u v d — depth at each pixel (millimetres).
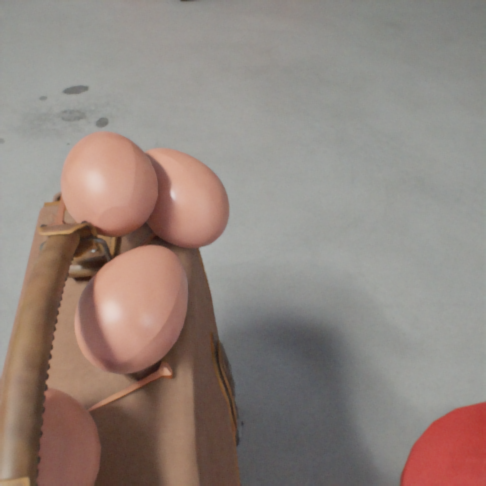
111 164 331
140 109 1103
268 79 1230
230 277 809
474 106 1220
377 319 776
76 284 375
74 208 336
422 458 618
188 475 286
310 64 1296
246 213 911
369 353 734
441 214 949
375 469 623
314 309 780
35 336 246
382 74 1290
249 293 791
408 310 792
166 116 1093
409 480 602
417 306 798
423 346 749
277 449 631
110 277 303
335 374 707
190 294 373
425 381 710
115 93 1138
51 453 236
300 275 823
